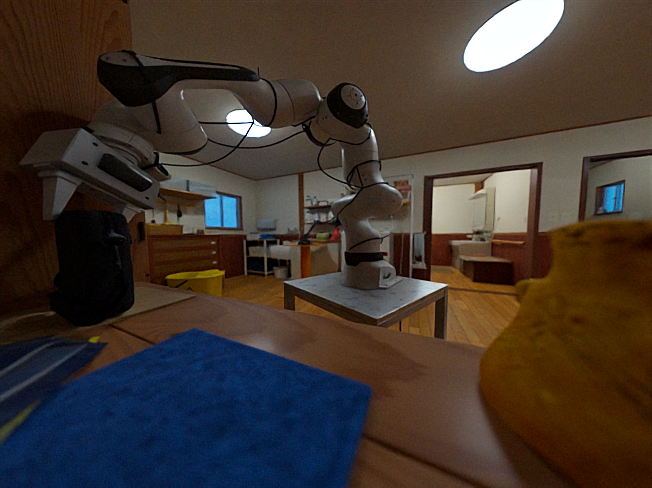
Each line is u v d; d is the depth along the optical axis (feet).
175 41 3.484
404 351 0.583
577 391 0.280
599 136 6.174
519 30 3.129
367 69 4.098
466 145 7.596
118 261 0.750
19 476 0.277
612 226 0.293
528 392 0.325
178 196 8.096
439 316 1.963
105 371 0.488
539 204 6.828
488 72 4.192
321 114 1.623
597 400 0.261
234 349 0.579
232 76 1.153
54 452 0.307
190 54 3.735
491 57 3.593
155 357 0.544
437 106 5.300
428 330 4.722
